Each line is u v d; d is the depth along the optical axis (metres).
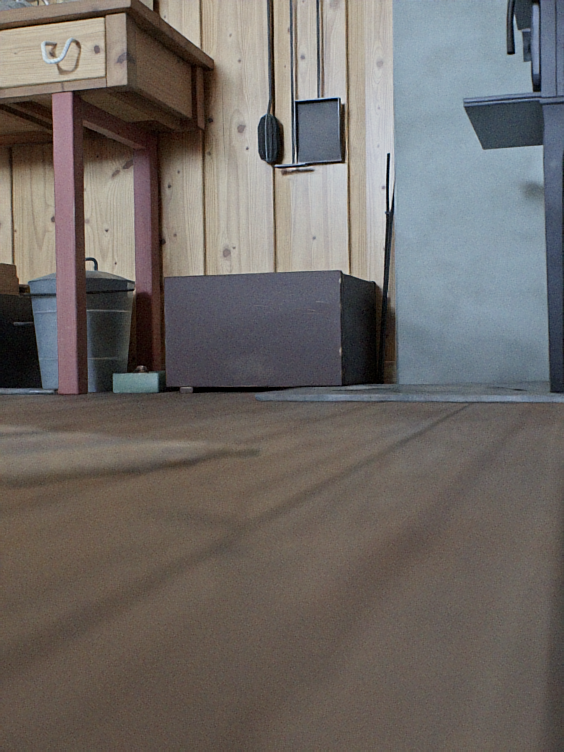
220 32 2.208
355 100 2.123
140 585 0.335
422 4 1.993
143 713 0.216
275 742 0.199
